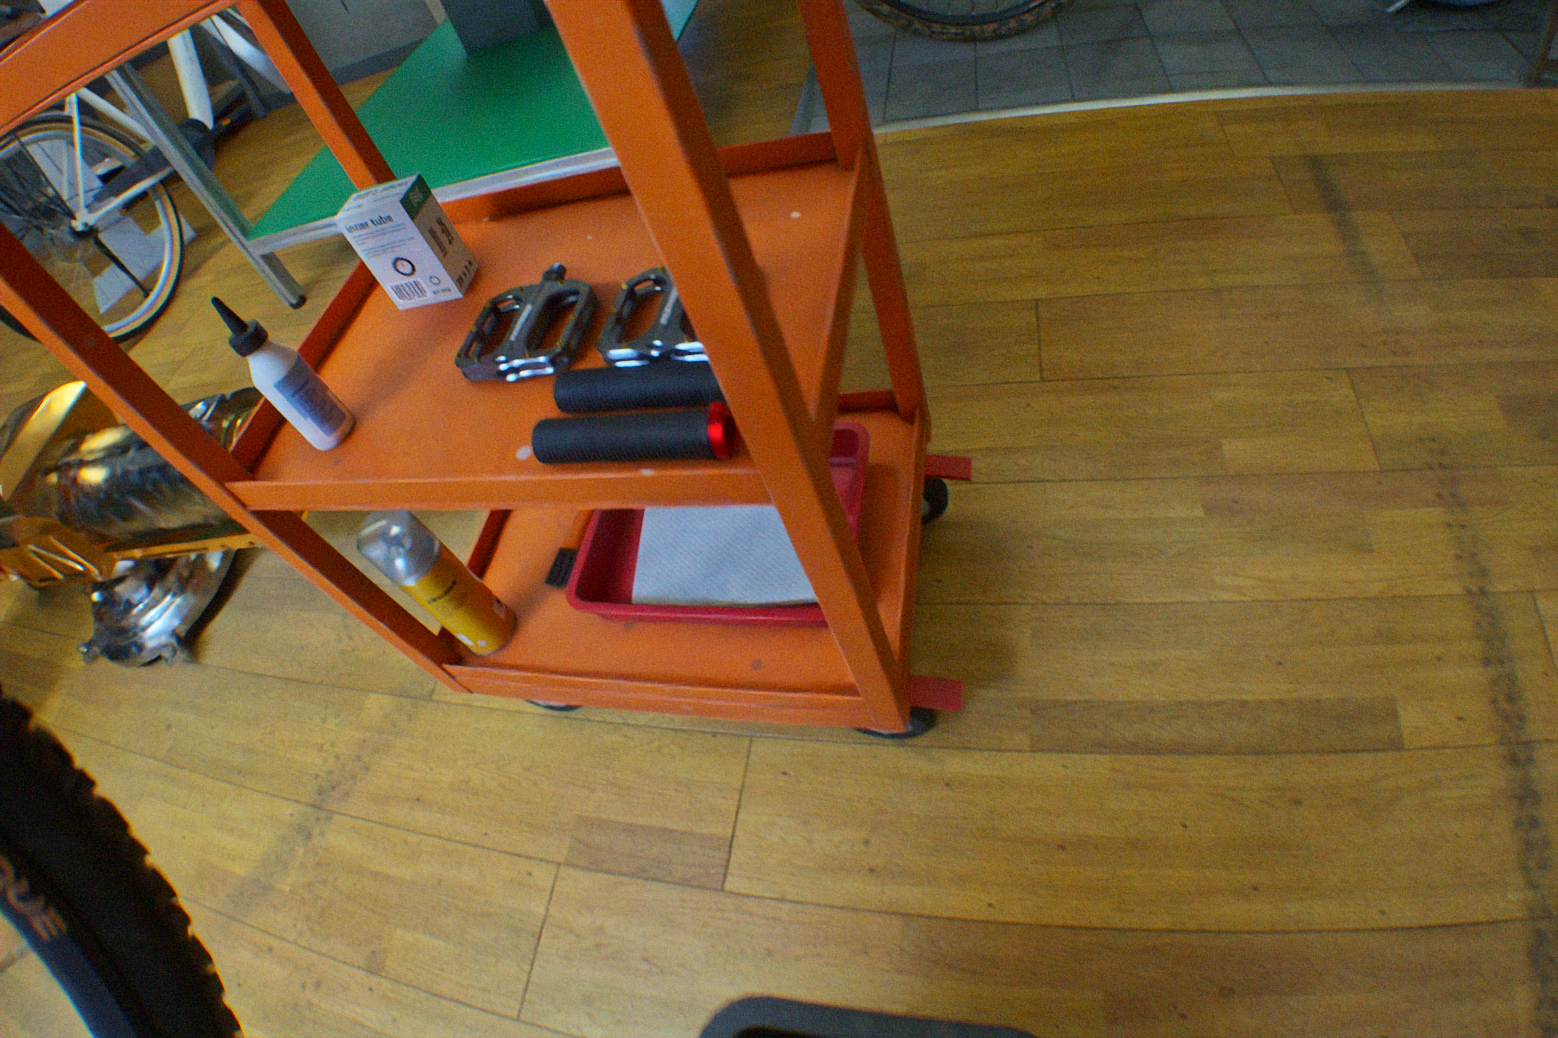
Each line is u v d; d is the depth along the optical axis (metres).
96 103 2.047
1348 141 1.274
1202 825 0.716
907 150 1.598
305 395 0.599
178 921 0.296
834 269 0.599
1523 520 0.785
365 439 0.631
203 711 1.162
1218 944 0.644
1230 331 1.086
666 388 0.529
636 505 0.505
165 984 0.285
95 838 0.268
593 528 0.883
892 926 0.742
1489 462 0.842
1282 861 0.670
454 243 0.720
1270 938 0.632
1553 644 0.692
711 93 2.022
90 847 0.265
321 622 1.214
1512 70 1.279
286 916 0.903
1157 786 0.753
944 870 0.763
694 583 0.847
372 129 1.958
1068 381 1.112
